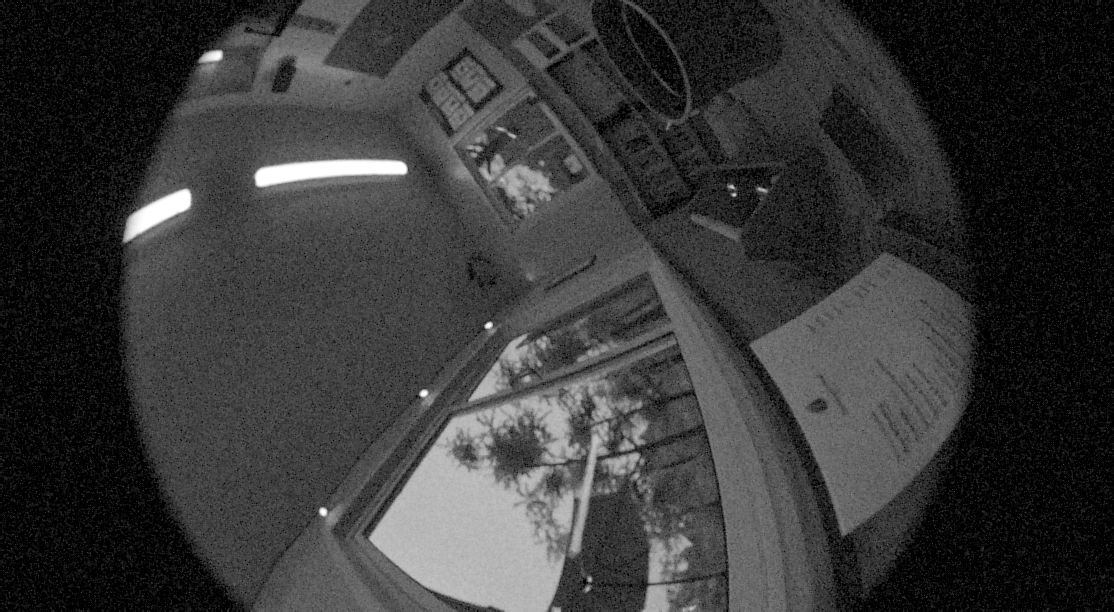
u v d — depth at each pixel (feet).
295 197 3.070
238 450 1.046
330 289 3.568
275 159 2.483
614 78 5.077
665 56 0.548
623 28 0.466
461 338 6.230
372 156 5.493
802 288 0.909
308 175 3.301
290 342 2.554
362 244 4.556
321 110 3.702
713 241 2.342
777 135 0.558
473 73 5.776
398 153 6.628
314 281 3.282
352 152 4.786
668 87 0.625
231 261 1.657
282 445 1.778
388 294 4.803
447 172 7.714
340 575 0.605
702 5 0.185
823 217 0.486
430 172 7.840
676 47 0.290
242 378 1.557
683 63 0.322
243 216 1.873
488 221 8.193
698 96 0.426
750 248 0.648
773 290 1.096
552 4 3.876
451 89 6.176
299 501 1.534
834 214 0.457
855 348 0.218
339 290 3.747
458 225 8.208
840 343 0.258
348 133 4.706
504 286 9.111
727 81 0.378
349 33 1.949
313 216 3.481
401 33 3.169
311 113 3.356
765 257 0.644
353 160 4.784
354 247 4.337
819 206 0.476
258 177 2.035
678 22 0.241
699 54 0.299
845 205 0.380
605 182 6.748
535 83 5.690
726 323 1.193
